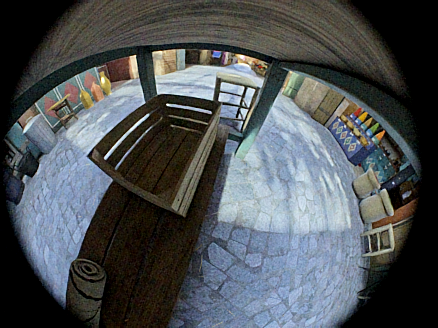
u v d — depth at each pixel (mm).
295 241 414
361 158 896
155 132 468
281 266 331
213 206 526
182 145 472
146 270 178
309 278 242
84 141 641
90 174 485
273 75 294
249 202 557
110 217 245
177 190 164
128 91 1438
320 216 506
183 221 297
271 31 59
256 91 591
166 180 364
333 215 499
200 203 340
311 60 85
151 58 360
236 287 275
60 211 240
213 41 213
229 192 585
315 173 759
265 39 94
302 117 1631
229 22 64
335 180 743
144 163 391
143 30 72
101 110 1012
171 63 2264
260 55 270
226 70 3731
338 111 1330
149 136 433
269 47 133
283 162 779
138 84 1717
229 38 148
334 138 1536
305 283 228
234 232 453
